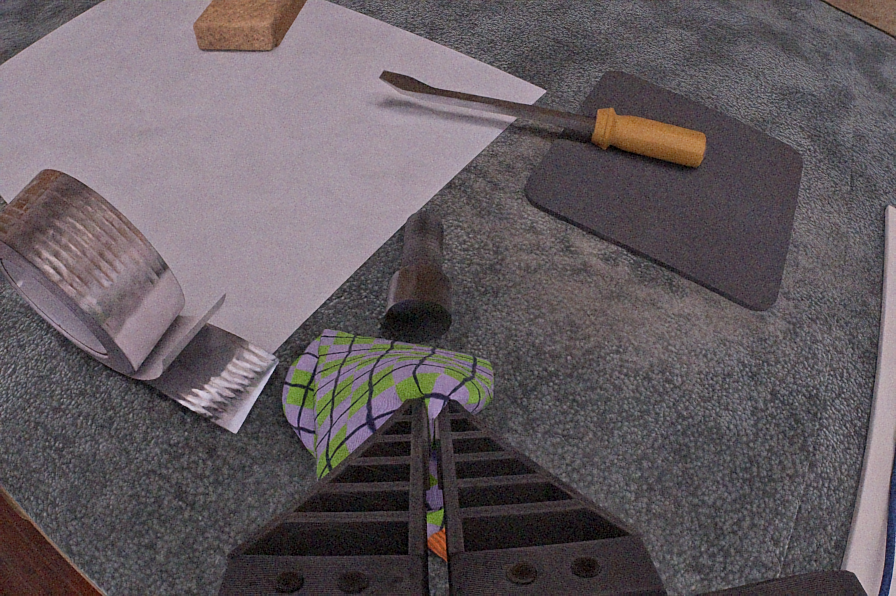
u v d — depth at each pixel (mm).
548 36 442
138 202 322
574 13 468
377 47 419
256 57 408
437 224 299
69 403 249
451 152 355
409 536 92
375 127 365
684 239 320
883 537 223
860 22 538
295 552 98
